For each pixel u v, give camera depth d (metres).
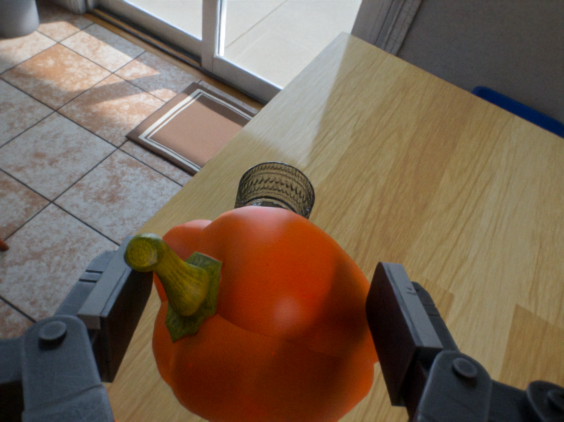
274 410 0.108
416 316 0.102
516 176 0.641
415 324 0.099
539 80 1.168
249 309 0.110
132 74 1.831
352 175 0.582
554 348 0.479
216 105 1.798
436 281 0.504
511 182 0.631
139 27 1.998
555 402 0.080
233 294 0.113
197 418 0.375
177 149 1.616
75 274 1.267
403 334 0.101
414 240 0.535
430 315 0.110
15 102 1.622
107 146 1.574
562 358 0.473
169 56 1.937
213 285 0.122
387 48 1.322
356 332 0.126
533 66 1.150
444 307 0.485
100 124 1.631
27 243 1.298
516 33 1.116
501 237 0.563
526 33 1.104
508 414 0.084
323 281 0.123
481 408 0.078
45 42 1.853
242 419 0.108
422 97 0.718
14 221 1.333
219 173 0.543
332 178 0.572
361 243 0.518
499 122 0.714
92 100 1.699
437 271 0.513
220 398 0.104
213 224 0.138
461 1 1.129
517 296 0.512
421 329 0.098
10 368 0.078
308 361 0.114
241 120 1.771
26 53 1.791
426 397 0.079
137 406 0.372
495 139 0.685
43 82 1.709
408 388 0.098
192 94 1.811
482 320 0.484
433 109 0.703
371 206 0.555
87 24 1.978
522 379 0.450
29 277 1.238
